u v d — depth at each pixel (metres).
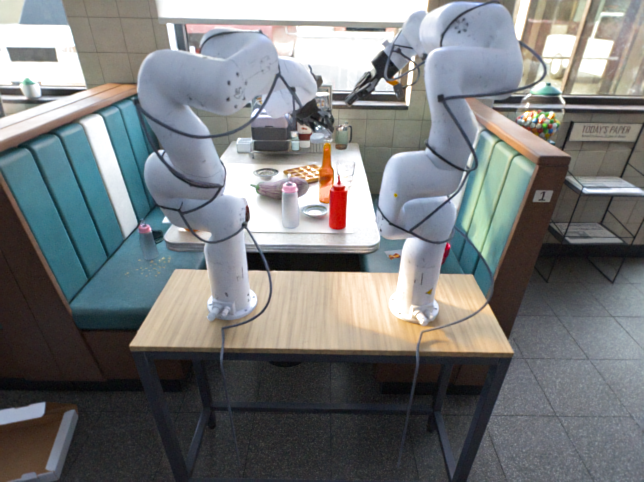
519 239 1.221
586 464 1.407
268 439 1.469
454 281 1.117
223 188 0.794
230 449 1.434
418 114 2.139
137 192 1.915
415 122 2.162
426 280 0.915
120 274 1.576
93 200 1.563
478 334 0.934
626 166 2.265
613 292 2.284
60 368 1.525
